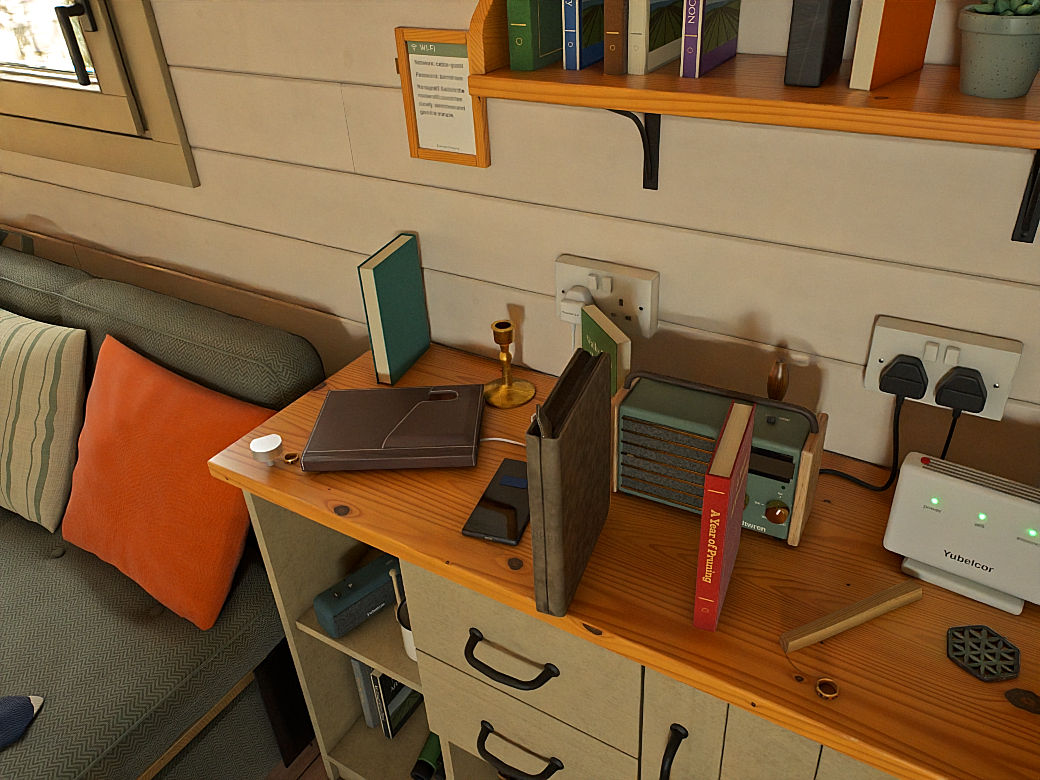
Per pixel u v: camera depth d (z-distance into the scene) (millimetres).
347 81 1243
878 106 707
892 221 923
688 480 985
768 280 1036
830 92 756
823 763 810
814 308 1021
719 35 852
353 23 1184
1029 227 847
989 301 910
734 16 875
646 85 818
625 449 1009
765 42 903
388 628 1353
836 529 984
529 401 1251
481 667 984
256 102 1367
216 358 1394
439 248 1306
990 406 932
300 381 1366
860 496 1031
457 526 1023
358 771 1523
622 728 963
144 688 1288
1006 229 867
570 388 849
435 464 1110
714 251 1056
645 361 1199
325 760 1572
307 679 1445
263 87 1342
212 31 1341
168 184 1605
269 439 1139
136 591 1455
